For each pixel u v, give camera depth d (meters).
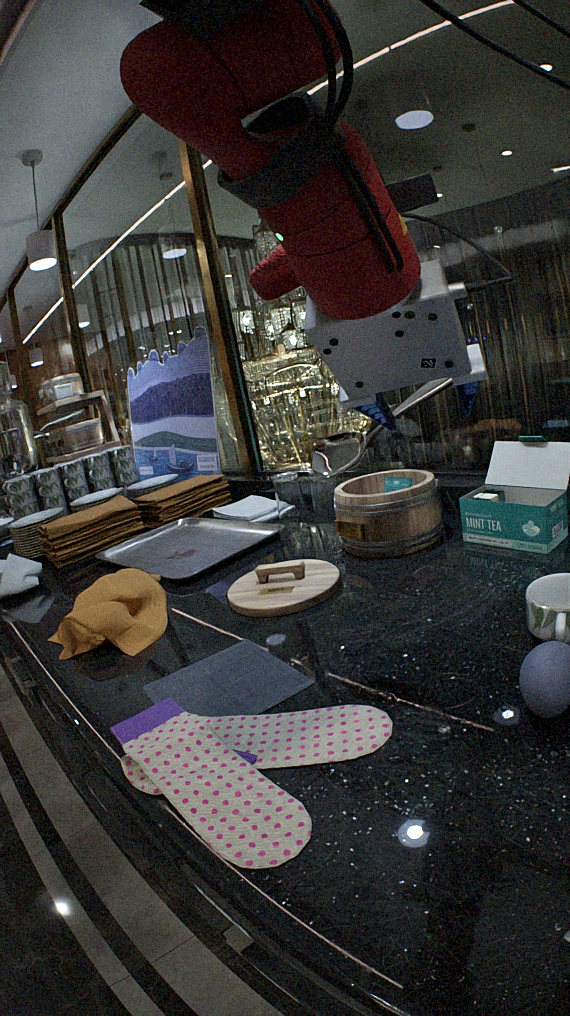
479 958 0.190
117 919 0.962
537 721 0.380
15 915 0.930
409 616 0.620
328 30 0.140
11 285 2.855
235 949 0.654
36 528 1.237
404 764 0.375
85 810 1.404
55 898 1.018
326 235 0.233
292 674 0.543
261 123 0.223
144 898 1.040
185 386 1.581
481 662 0.489
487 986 0.169
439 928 0.220
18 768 1.636
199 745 0.428
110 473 1.598
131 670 0.612
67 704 0.547
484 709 0.417
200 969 0.810
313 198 0.212
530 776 0.323
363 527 0.822
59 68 0.947
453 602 0.629
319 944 0.225
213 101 0.157
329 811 0.341
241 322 2.598
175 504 1.339
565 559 0.666
